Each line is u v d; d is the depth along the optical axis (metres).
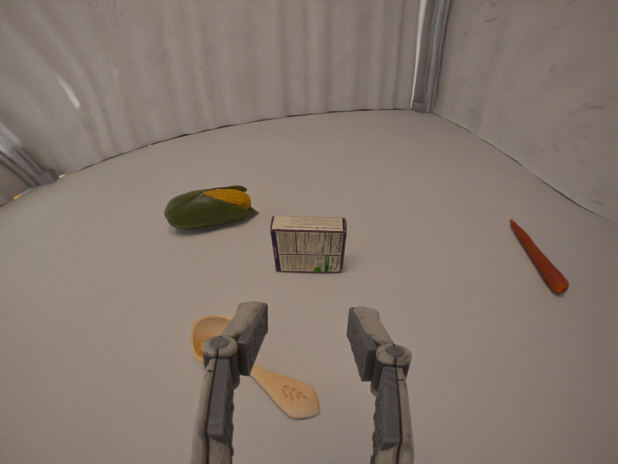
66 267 0.332
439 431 0.183
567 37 0.423
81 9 0.428
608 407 0.184
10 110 0.499
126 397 0.200
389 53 0.753
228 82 0.682
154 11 0.469
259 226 0.402
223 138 0.690
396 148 0.622
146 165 0.596
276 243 0.299
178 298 0.302
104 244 0.376
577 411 0.181
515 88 0.538
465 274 0.324
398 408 0.052
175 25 0.504
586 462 0.159
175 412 0.198
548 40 0.443
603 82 0.393
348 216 0.418
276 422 0.201
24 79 0.471
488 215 0.421
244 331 0.088
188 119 0.711
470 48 0.625
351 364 0.244
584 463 0.159
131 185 0.523
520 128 0.577
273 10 0.561
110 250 0.365
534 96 0.502
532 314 0.264
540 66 0.467
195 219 0.367
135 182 0.532
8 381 0.205
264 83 0.723
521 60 0.497
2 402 0.192
